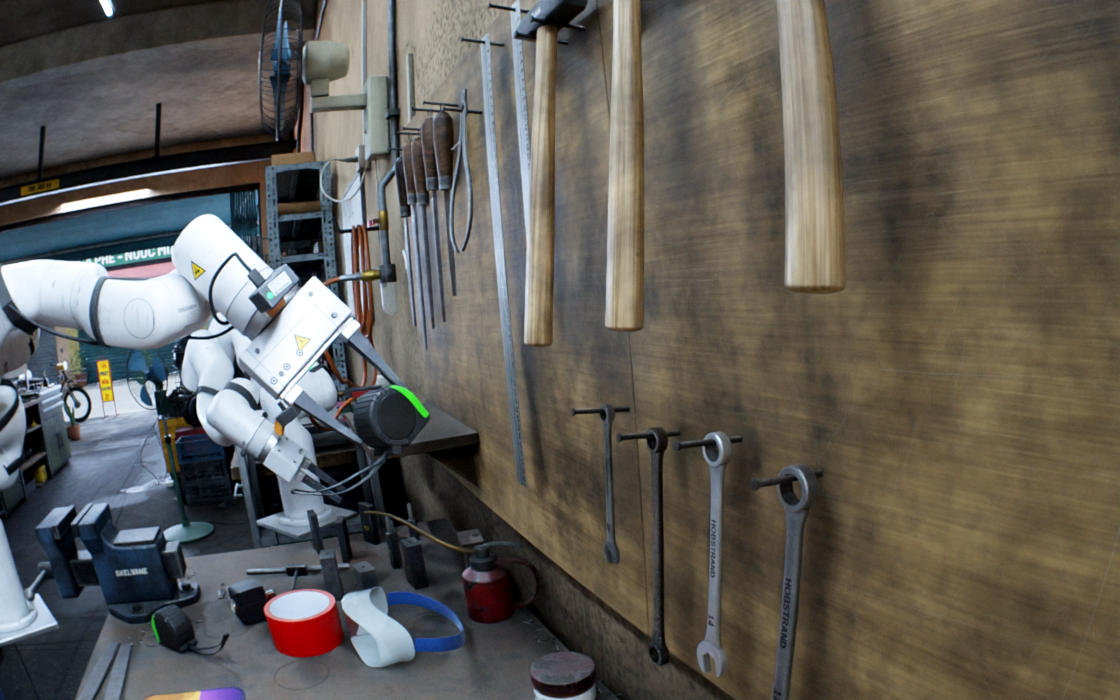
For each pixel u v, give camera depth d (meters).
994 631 0.251
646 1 0.459
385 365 0.718
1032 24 0.199
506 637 0.856
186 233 0.621
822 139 0.265
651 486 0.548
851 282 0.330
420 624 0.901
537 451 0.779
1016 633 0.238
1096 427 0.204
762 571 0.423
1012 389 0.245
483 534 1.189
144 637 0.790
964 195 0.256
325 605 0.876
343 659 0.793
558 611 0.889
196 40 3.525
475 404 0.991
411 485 1.834
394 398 0.687
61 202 6.162
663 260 0.493
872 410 0.326
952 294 0.271
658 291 0.505
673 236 0.477
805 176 0.271
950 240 0.268
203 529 3.596
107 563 0.850
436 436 0.985
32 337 0.693
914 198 0.283
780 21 0.277
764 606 0.423
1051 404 0.225
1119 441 0.193
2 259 6.863
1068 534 0.216
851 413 0.341
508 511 0.914
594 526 0.661
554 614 0.906
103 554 0.847
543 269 0.552
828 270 0.267
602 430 0.619
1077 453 0.213
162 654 0.749
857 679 0.340
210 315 0.701
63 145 5.405
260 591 0.892
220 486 4.265
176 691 0.660
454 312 1.035
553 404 0.717
